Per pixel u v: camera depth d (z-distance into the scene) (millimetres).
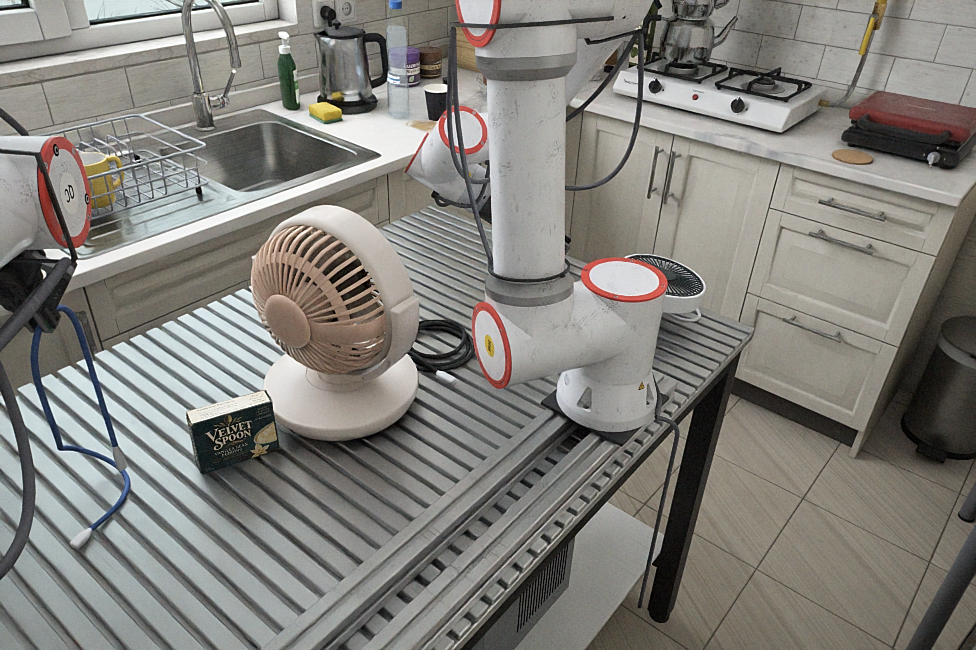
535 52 799
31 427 1117
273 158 2177
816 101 2270
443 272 1541
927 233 1938
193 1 1850
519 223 891
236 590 905
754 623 1856
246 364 1263
